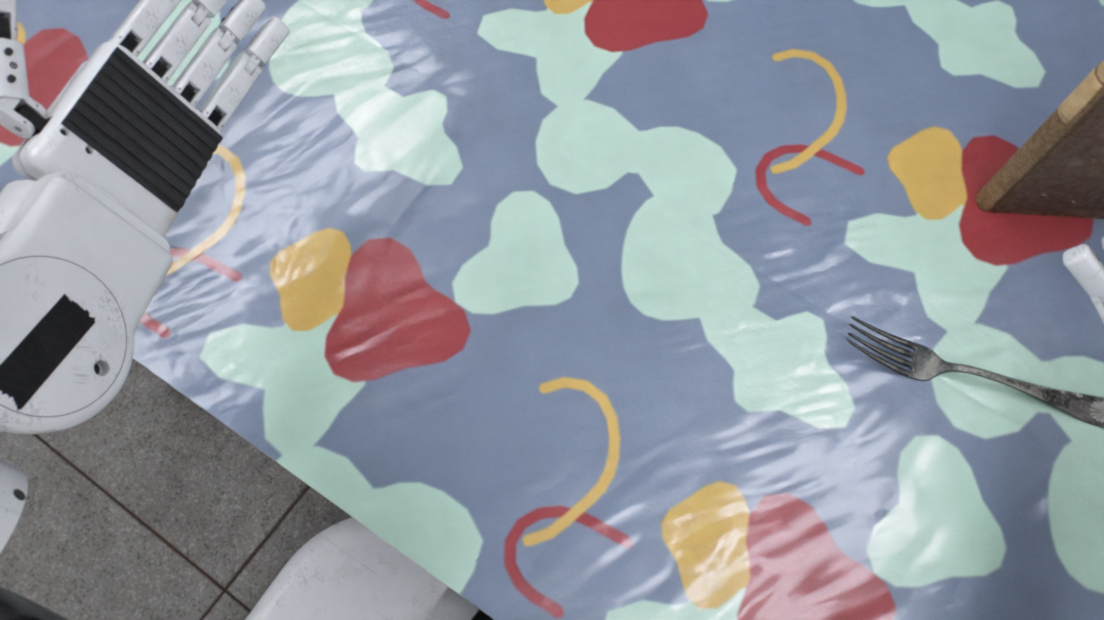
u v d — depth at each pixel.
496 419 0.610
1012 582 0.574
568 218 0.665
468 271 0.649
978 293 0.646
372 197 0.670
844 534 0.584
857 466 0.600
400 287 0.644
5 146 0.683
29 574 1.293
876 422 0.611
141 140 0.488
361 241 0.657
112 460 1.352
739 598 0.570
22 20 0.725
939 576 0.575
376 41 0.720
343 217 0.664
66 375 0.399
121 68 0.485
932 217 0.668
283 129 0.691
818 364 0.626
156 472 1.346
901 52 0.720
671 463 0.600
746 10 0.734
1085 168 0.606
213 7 0.538
